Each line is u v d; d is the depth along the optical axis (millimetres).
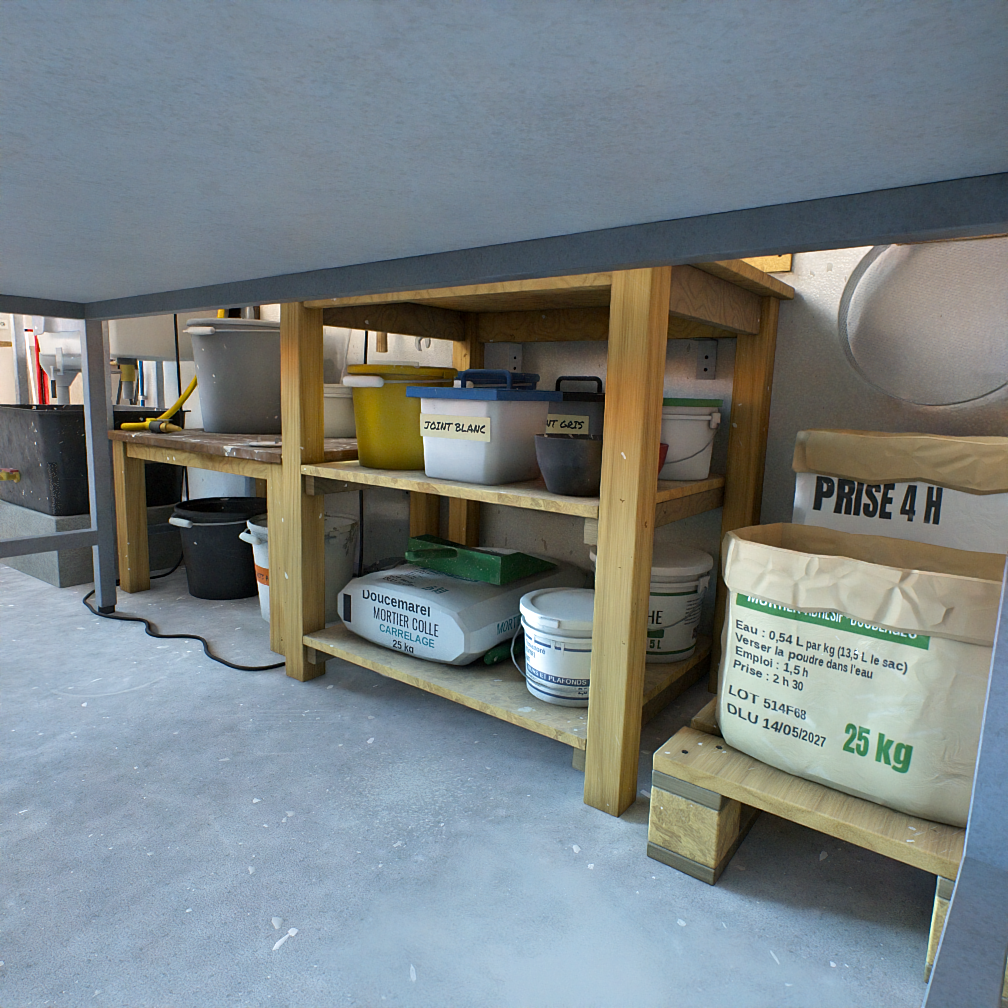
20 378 2282
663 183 577
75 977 691
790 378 1326
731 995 695
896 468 1004
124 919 767
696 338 1377
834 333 1273
